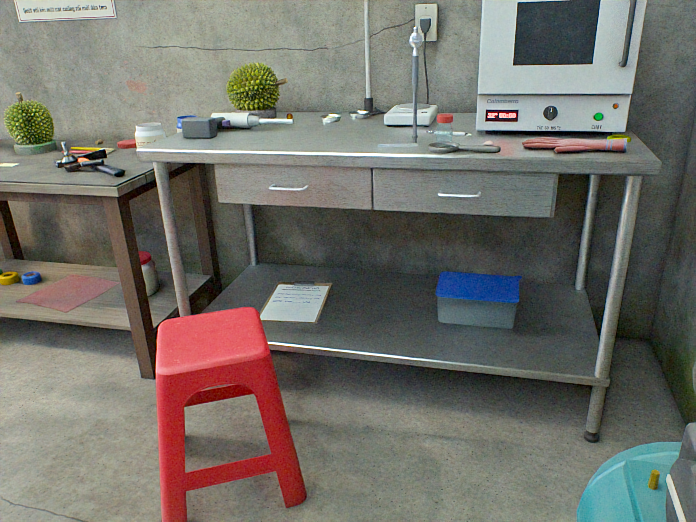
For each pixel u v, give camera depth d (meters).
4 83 2.482
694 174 1.833
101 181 1.809
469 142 1.582
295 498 1.522
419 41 1.480
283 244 2.450
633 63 1.466
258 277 2.325
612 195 2.035
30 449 1.766
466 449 1.697
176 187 2.472
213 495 1.569
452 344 1.808
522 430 1.764
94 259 2.744
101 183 1.787
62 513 1.530
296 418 1.856
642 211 2.031
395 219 2.277
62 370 2.162
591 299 2.205
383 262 2.365
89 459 1.716
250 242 2.396
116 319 2.145
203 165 2.325
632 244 2.085
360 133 1.756
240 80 1.975
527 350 1.761
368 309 2.041
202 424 1.845
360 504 1.522
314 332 1.907
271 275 2.338
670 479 0.801
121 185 1.782
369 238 2.338
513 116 1.615
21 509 1.548
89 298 2.314
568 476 1.586
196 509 1.526
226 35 2.155
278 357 2.190
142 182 1.884
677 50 1.812
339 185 1.588
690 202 1.852
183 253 2.600
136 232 2.619
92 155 2.082
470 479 1.589
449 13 1.935
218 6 2.120
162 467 1.412
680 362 1.840
